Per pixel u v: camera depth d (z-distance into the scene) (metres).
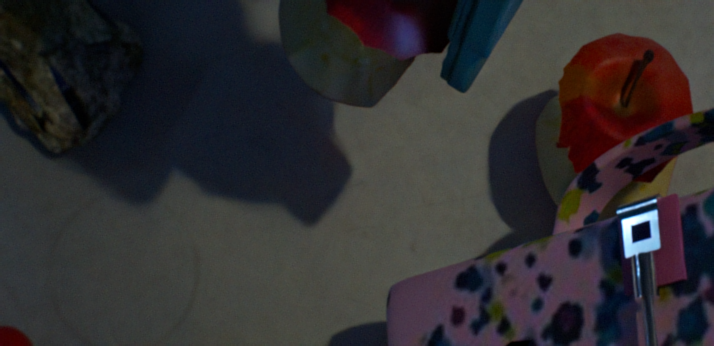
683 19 0.812
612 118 0.724
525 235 0.776
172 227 0.764
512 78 0.797
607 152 0.696
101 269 0.756
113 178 0.769
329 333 0.756
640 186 0.763
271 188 0.773
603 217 0.766
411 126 0.787
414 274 0.767
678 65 0.740
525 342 0.660
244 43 0.792
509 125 0.790
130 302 0.753
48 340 0.745
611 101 0.732
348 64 0.680
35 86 0.765
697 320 0.622
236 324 0.754
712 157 0.793
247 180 0.773
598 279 0.648
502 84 0.796
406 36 0.645
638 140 0.689
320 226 0.770
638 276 0.624
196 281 0.758
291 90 0.787
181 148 0.775
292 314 0.757
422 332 0.688
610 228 0.651
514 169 0.784
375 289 0.763
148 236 0.762
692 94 0.801
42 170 0.767
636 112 0.730
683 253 0.630
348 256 0.767
